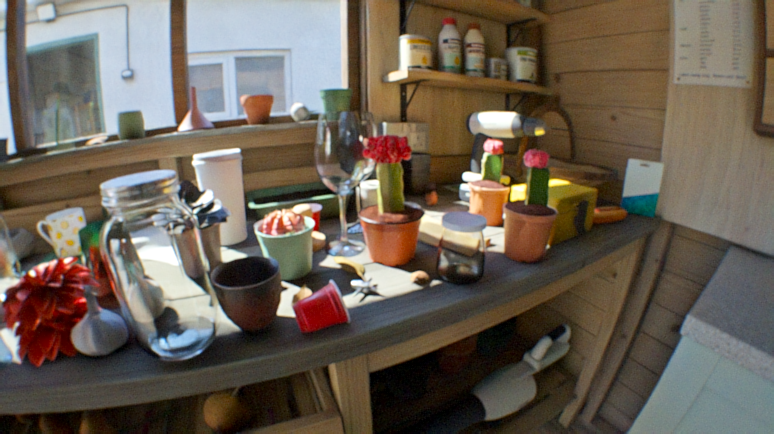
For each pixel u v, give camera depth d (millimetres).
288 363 282
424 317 341
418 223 443
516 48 880
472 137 1022
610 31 746
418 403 948
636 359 798
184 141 670
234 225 527
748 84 397
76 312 256
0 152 429
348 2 766
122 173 670
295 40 2266
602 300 927
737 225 471
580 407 912
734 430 230
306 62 2360
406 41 730
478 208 609
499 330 1061
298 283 407
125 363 233
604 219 595
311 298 304
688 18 481
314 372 441
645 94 699
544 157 421
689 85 530
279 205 591
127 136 572
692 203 575
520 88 867
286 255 398
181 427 356
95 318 230
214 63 2101
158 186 218
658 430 340
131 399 218
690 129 552
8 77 427
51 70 2129
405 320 331
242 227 546
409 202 714
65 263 262
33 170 502
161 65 1882
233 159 496
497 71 871
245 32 2082
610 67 781
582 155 947
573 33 868
